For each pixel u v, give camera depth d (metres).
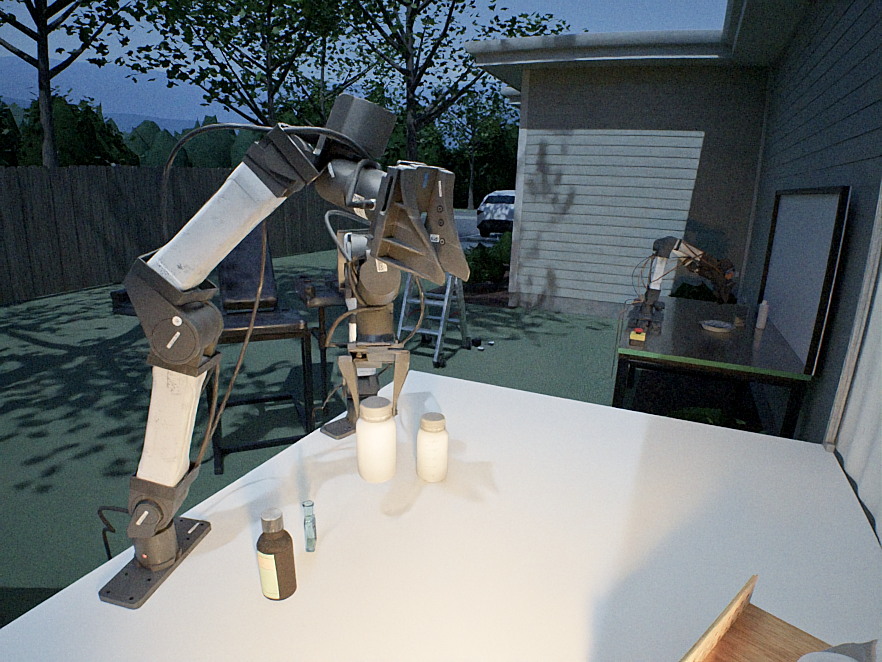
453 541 0.834
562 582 0.747
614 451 1.139
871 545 0.802
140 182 7.797
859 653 0.480
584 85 5.762
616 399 2.561
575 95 5.835
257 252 3.141
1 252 6.117
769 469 1.063
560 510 0.922
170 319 0.602
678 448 1.156
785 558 0.785
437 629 0.660
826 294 2.052
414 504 0.930
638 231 5.929
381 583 0.738
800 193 2.620
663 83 5.400
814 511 0.909
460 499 0.949
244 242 3.152
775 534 0.847
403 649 0.627
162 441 0.672
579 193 6.105
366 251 0.717
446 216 0.571
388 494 0.958
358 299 0.750
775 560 0.782
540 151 6.175
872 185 1.814
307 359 2.855
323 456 1.088
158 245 8.288
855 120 2.084
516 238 6.578
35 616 0.625
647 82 5.463
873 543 0.807
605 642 0.639
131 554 0.766
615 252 6.102
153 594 0.690
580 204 6.139
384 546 0.817
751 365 2.266
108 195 7.355
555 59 5.428
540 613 0.688
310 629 0.651
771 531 0.856
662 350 2.456
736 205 5.405
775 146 4.353
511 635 0.652
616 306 6.263
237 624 0.652
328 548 0.808
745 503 0.941
